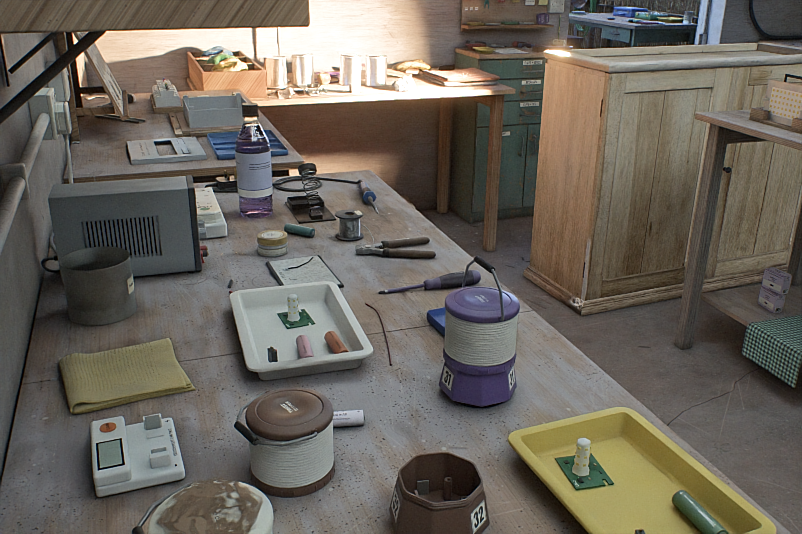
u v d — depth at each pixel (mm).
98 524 768
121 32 3617
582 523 737
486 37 4214
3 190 1053
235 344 1122
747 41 4776
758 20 4746
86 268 1228
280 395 840
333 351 1080
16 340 1042
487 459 875
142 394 980
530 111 4108
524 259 3784
